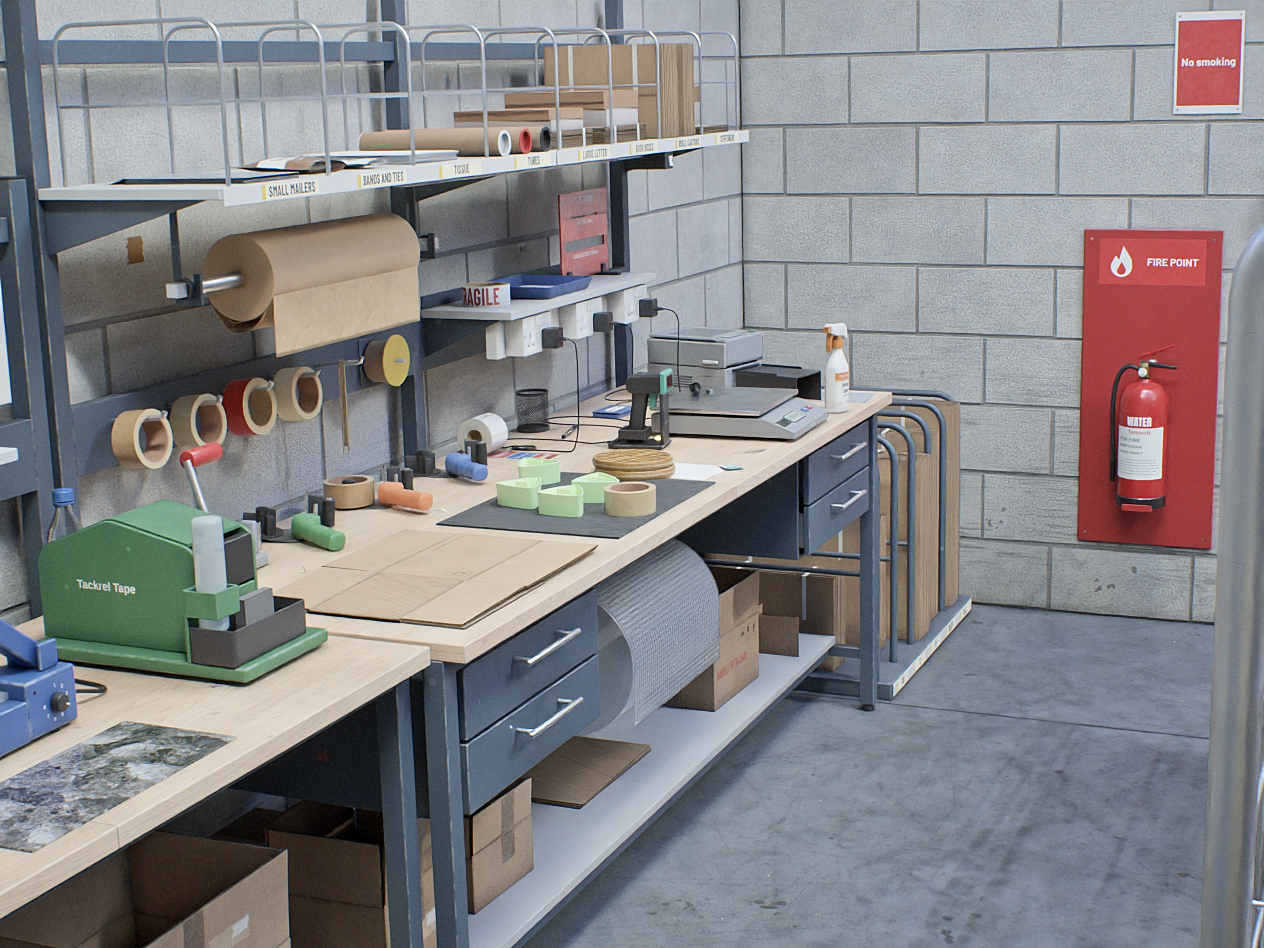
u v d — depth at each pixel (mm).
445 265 4434
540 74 4829
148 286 3423
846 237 6131
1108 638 5801
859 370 6205
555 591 3170
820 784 4681
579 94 4320
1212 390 5749
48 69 3142
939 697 5303
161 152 3433
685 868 4207
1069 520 6024
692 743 4424
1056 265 5876
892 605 5428
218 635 2696
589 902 4047
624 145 4284
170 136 3310
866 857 4239
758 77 6140
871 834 4366
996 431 6061
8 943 2581
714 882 4130
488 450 4292
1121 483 5770
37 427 3070
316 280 3315
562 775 4212
